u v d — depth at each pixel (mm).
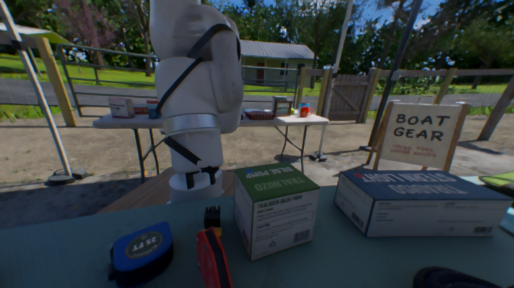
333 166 2569
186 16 284
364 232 403
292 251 356
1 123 3573
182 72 253
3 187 1905
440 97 5649
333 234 400
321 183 2130
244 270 319
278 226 330
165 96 250
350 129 4580
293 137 3678
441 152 2099
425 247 397
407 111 2175
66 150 2672
